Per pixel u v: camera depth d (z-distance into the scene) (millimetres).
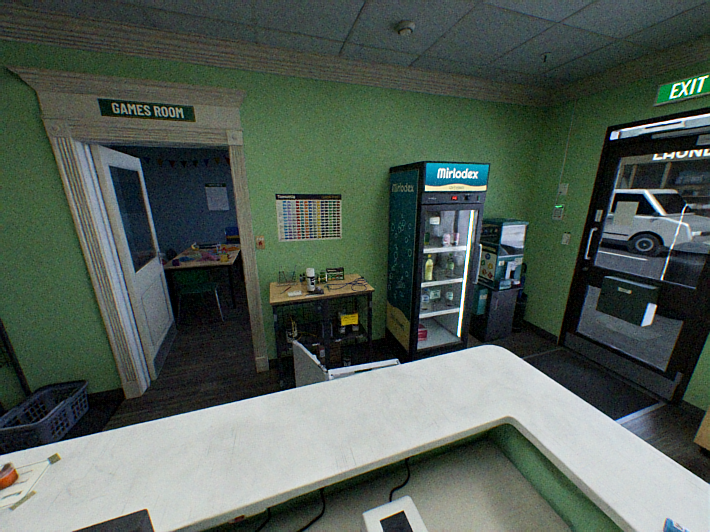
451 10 1510
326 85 2141
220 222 6077
